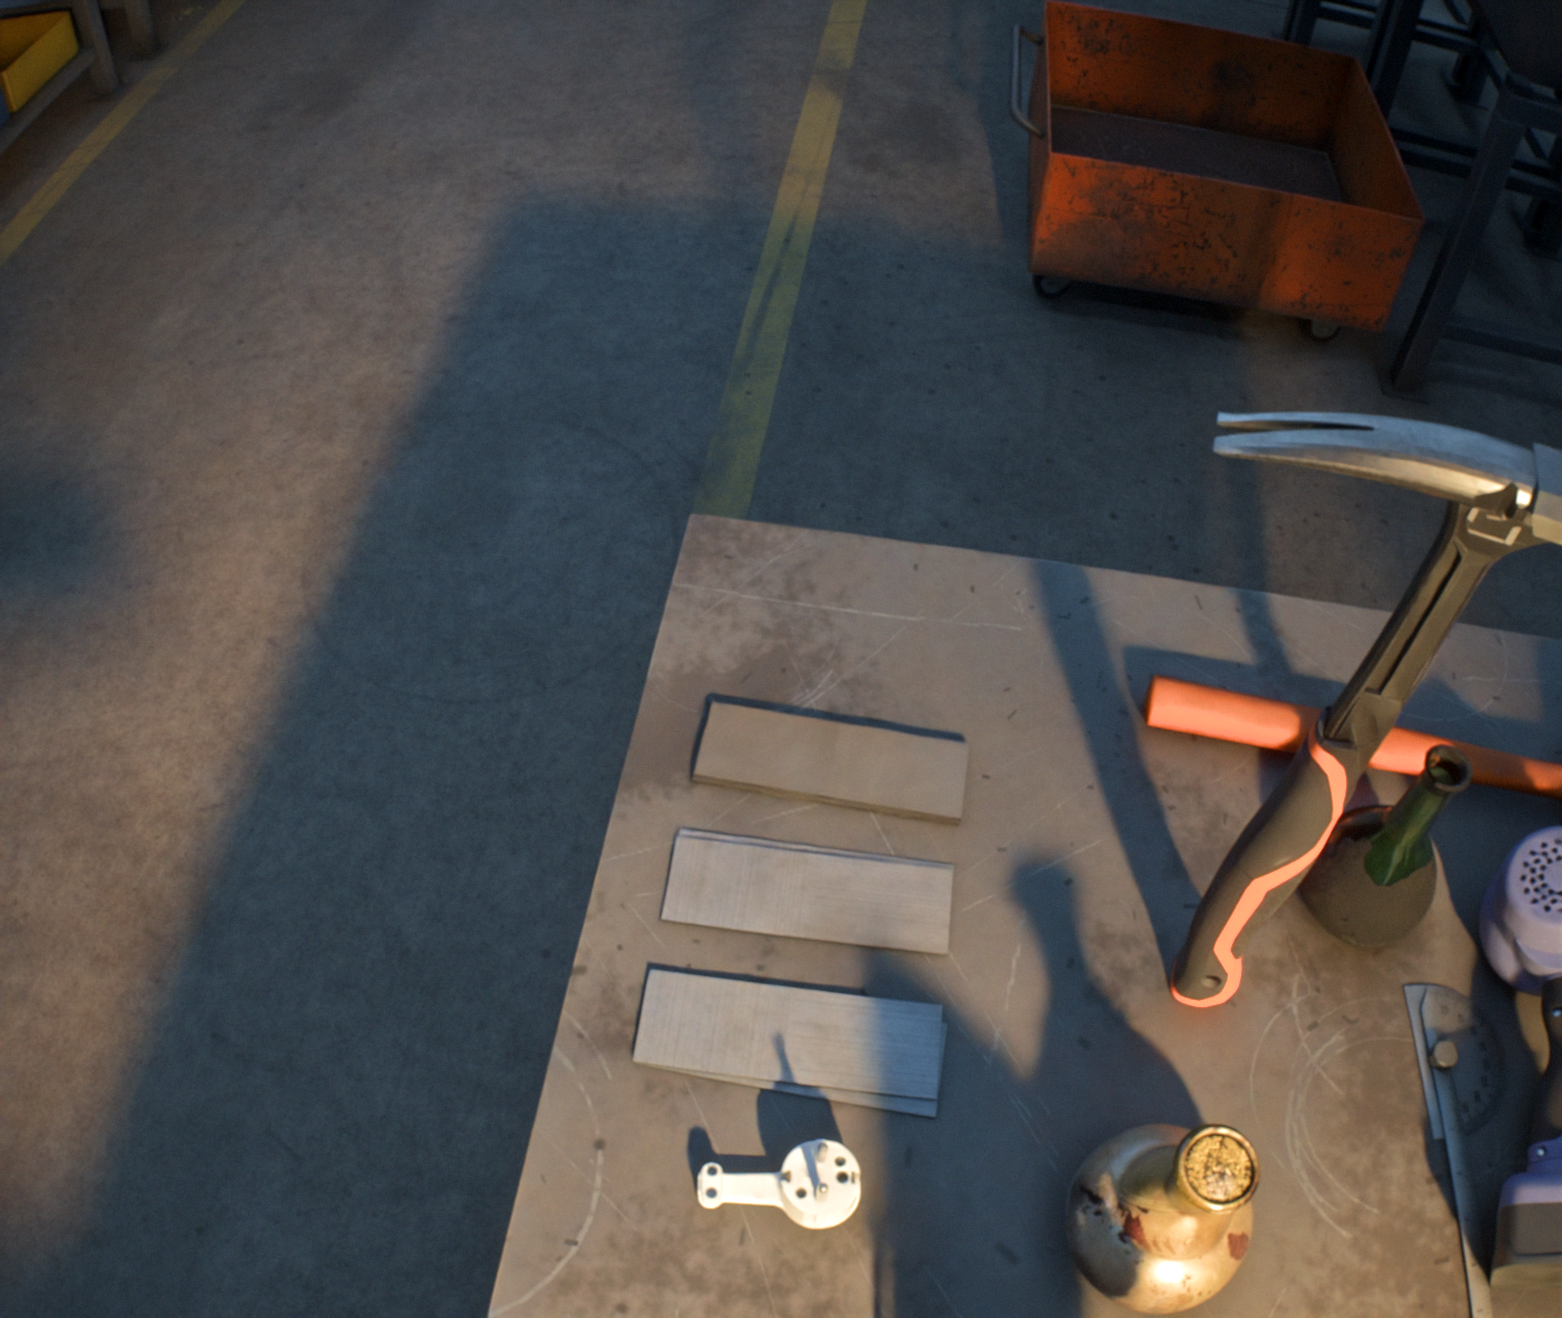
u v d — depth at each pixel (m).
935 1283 0.574
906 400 2.282
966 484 2.157
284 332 2.395
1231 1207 0.487
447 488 2.138
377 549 2.055
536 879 1.705
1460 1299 0.555
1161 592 0.833
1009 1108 0.627
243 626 1.957
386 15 3.253
